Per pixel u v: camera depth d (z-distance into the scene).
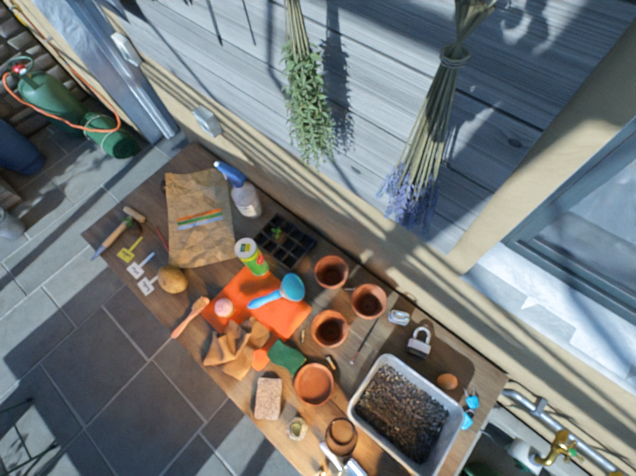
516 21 0.266
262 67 0.576
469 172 0.428
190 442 1.665
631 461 0.842
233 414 1.705
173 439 1.673
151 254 1.179
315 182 0.865
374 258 1.003
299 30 0.339
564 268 0.685
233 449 1.638
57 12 1.669
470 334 0.933
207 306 1.083
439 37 0.319
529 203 0.431
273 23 0.468
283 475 1.580
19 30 2.250
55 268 2.126
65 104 2.351
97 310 1.989
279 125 0.705
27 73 2.130
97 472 1.633
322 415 0.932
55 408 1.769
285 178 1.000
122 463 1.644
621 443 0.800
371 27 0.363
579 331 0.664
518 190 0.423
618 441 0.803
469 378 0.950
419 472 0.808
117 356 1.866
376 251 0.945
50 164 2.502
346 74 0.446
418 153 0.344
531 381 0.888
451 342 0.994
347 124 0.533
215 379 0.989
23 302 2.039
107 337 1.915
